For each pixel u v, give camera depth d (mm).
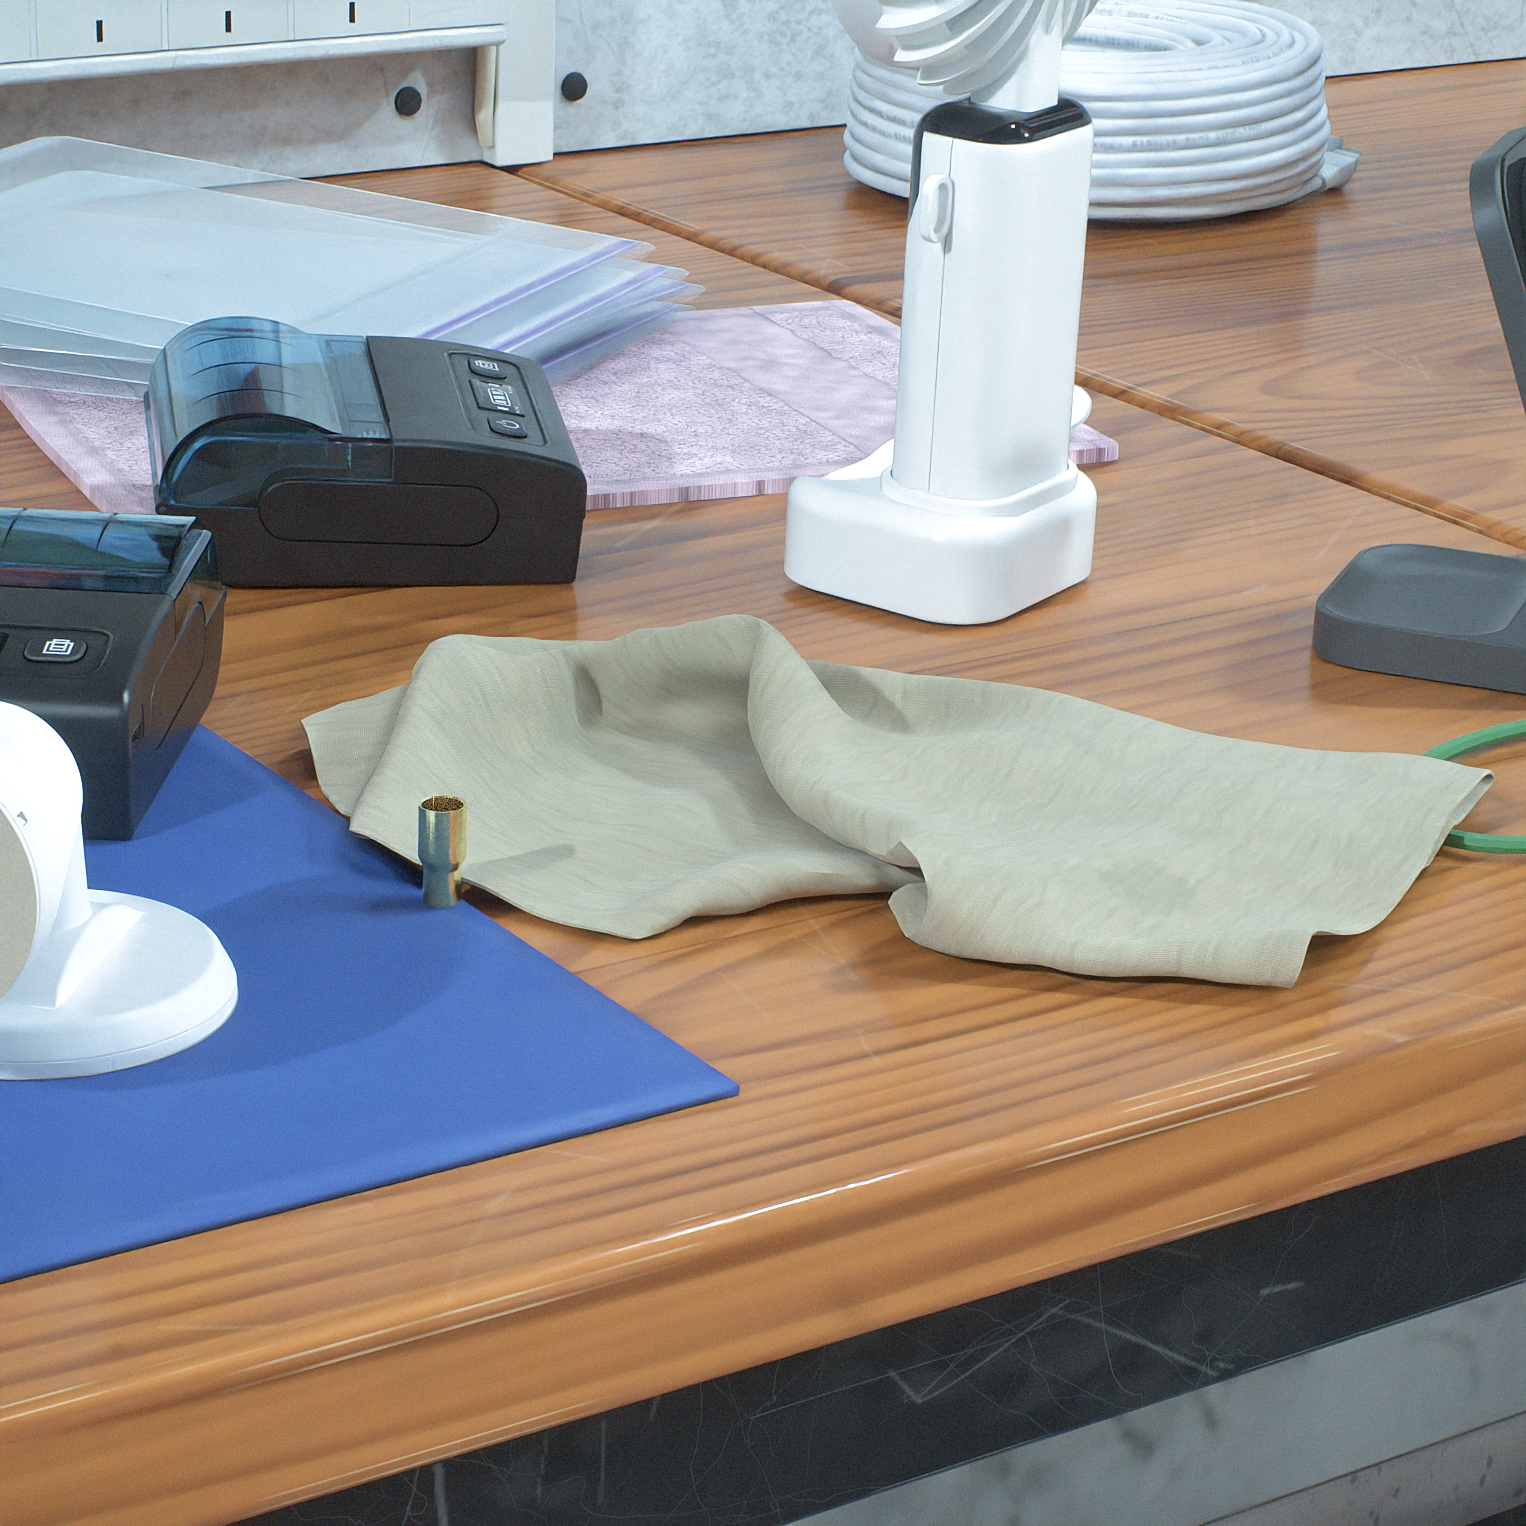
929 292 913
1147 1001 725
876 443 1064
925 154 903
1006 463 924
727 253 1308
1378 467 1073
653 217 1345
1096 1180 679
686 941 744
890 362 1147
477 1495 638
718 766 823
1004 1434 703
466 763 799
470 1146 654
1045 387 930
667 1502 662
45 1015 676
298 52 1320
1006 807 803
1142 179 1322
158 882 758
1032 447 932
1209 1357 728
